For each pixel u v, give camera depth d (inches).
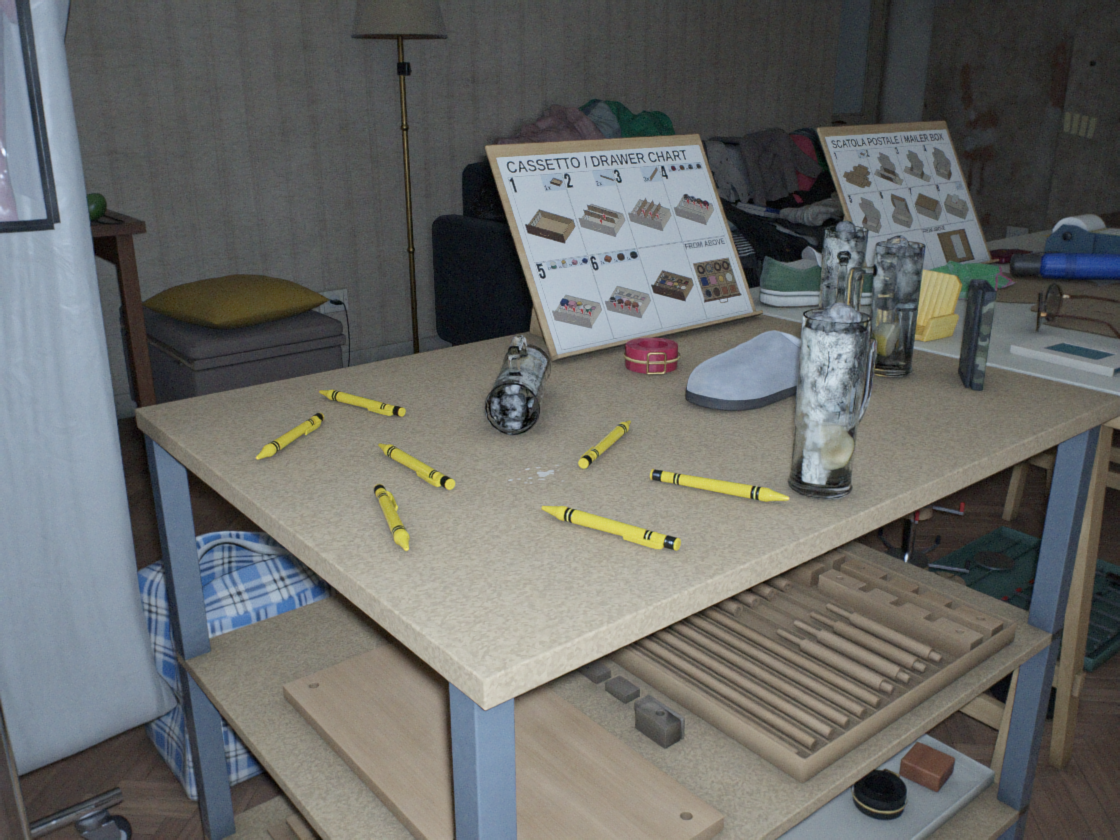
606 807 40.16
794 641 52.14
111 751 69.72
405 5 133.53
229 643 53.05
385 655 50.66
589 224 59.27
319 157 145.47
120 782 66.68
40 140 38.93
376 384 51.80
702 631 53.33
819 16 206.27
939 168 82.34
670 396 49.84
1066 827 62.63
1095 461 57.95
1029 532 102.80
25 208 39.72
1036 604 54.20
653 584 31.53
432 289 163.60
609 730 46.00
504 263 143.61
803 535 34.86
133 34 125.74
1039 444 44.85
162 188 132.72
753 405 47.74
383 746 43.81
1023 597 89.75
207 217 137.45
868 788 57.58
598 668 48.84
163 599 65.91
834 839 55.54
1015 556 96.66
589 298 58.01
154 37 127.37
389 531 35.19
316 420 45.49
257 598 63.43
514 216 56.24
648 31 178.49
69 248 40.51
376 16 133.75
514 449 42.84
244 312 115.39
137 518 106.22
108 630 45.70
